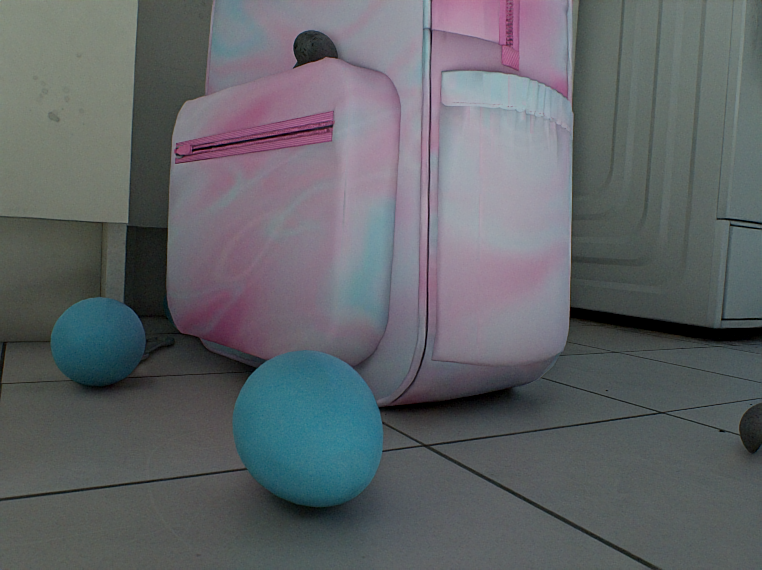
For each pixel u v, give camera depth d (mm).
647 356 692
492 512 251
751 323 887
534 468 306
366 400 239
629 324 1034
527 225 380
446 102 366
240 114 447
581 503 265
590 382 528
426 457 313
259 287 418
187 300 506
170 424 342
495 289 369
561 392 483
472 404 429
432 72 367
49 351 522
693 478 303
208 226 473
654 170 928
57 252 563
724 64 835
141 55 701
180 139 522
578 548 223
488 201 367
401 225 380
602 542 230
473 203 366
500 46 389
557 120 403
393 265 385
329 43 413
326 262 369
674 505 268
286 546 213
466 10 374
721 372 614
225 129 463
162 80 715
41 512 226
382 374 392
